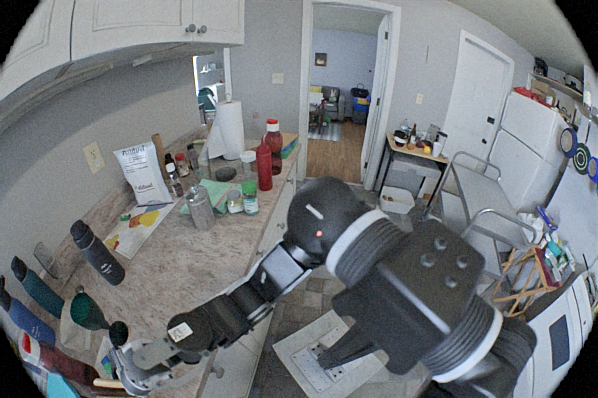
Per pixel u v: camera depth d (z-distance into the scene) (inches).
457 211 50.67
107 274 13.66
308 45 60.19
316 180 10.60
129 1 7.27
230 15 24.52
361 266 7.47
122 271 15.91
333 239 8.78
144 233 21.65
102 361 7.12
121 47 9.92
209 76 162.98
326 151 126.64
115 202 22.99
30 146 6.90
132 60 18.35
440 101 61.19
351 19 103.58
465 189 40.66
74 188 15.82
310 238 9.50
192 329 7.99
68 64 5.45
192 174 33.75
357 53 159.90
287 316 46.65
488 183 44.43
